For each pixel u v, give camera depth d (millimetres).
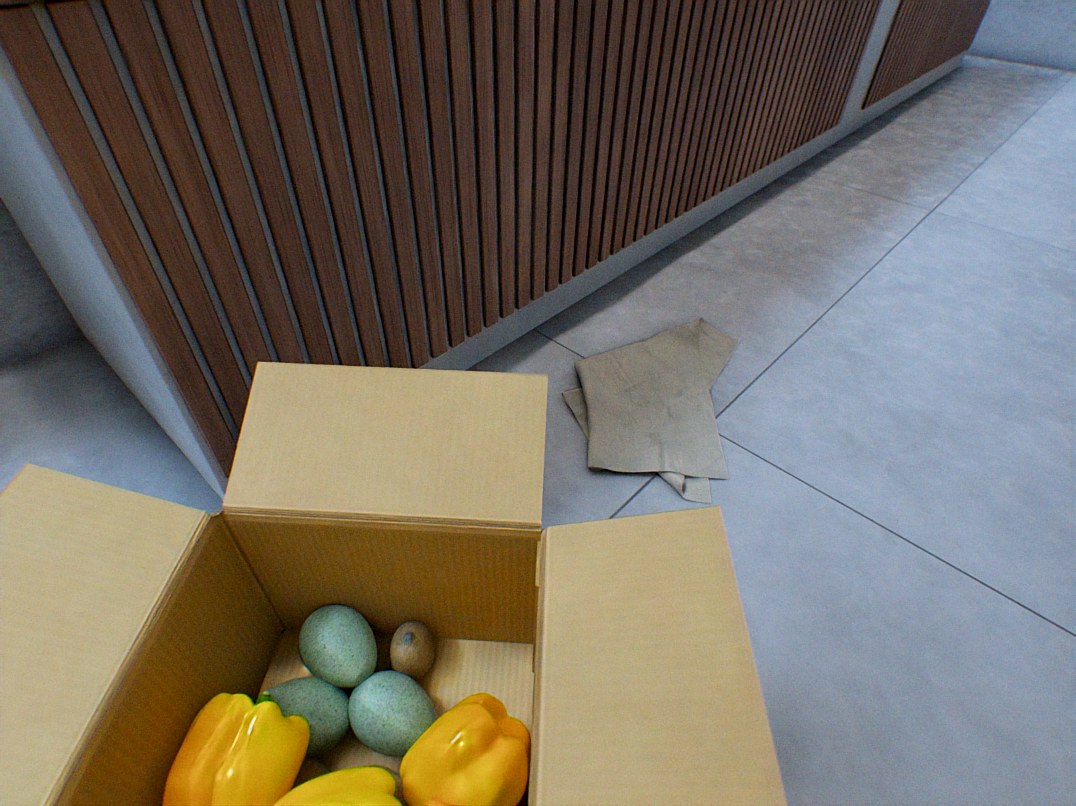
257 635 528
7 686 335
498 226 771
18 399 824
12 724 325
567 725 335
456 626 554
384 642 568
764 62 1061
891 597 612
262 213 539
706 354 902
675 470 724
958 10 1757
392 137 590
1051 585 623
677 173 1027
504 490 453
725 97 1030
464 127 648
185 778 377
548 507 694
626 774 309
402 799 441
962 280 1065
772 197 1315
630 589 383
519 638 562
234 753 390
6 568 373
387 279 672
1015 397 837
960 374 874
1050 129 1646
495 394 483
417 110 595
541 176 777
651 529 411
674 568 385
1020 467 742
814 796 483
